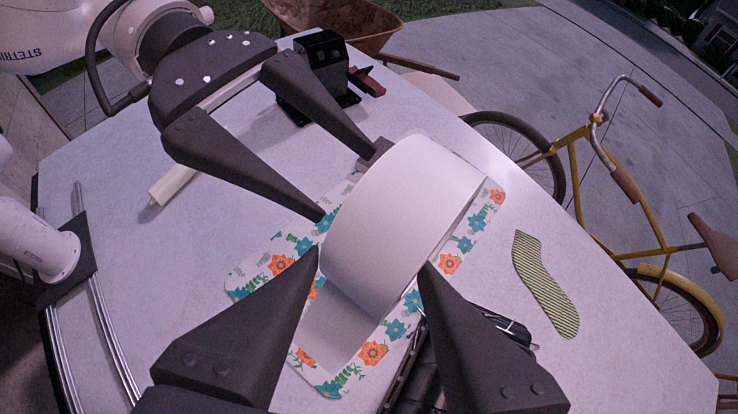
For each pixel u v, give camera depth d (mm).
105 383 337
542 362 446
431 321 119
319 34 629
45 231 354
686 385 398
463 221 601
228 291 471
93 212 513
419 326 471
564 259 576
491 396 64
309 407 385
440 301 116
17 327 878
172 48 157
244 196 586
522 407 59
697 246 644
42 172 550
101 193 543
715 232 587
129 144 635
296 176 627
